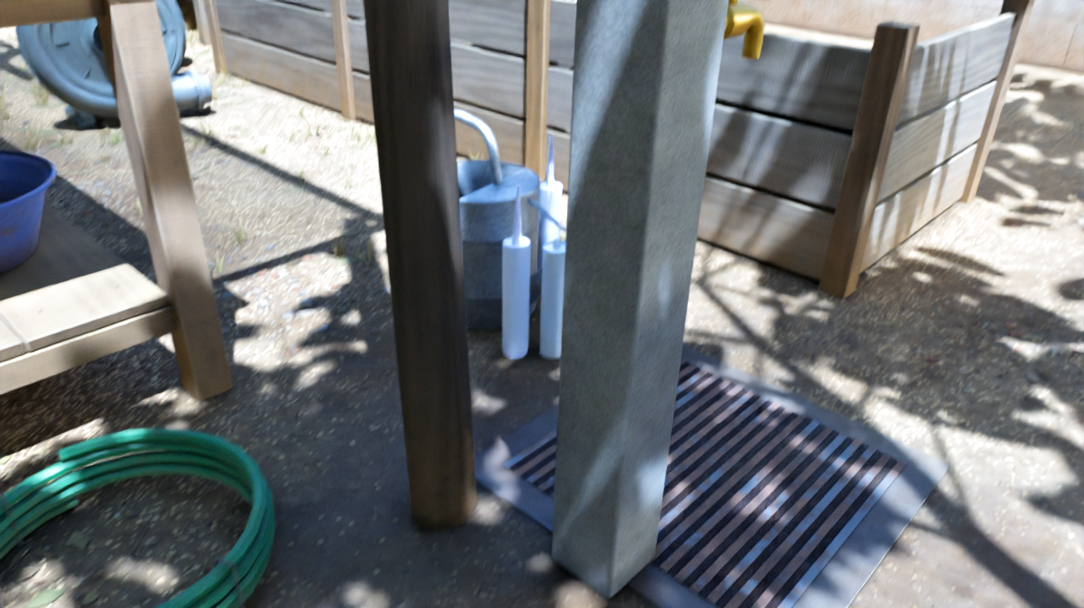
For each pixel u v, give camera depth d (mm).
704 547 1060
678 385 1394
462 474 1056
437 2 779
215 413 1290
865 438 1280
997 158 2617
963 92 1898
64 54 2431
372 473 1176
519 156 2269
